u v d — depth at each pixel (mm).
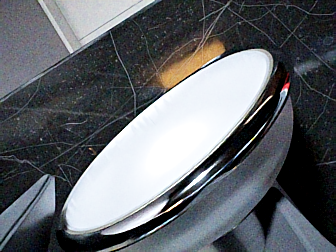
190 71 163
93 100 172
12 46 776
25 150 183
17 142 183
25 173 186
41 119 178
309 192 168
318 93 158
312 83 157
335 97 157
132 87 168
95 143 177
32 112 178
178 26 160
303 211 171
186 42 161
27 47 829
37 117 178
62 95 174
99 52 167
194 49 161
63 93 174
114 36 164
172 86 166
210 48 160
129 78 168
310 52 155
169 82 166
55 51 944
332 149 162
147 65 165
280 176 168
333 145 162
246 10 154
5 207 192
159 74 165
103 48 166
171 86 166
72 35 1061
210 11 156
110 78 169
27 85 175
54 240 192
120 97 170
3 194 190
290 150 165
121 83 169
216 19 157
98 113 173
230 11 155
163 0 158
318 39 153
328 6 150
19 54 785
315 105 159
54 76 172
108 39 165
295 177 167
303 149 164
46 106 176
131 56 165
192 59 162
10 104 179
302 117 161
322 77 156
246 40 157
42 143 181
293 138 164
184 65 163
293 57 156
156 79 166
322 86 157
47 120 178
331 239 172
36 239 104
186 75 164
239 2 154
